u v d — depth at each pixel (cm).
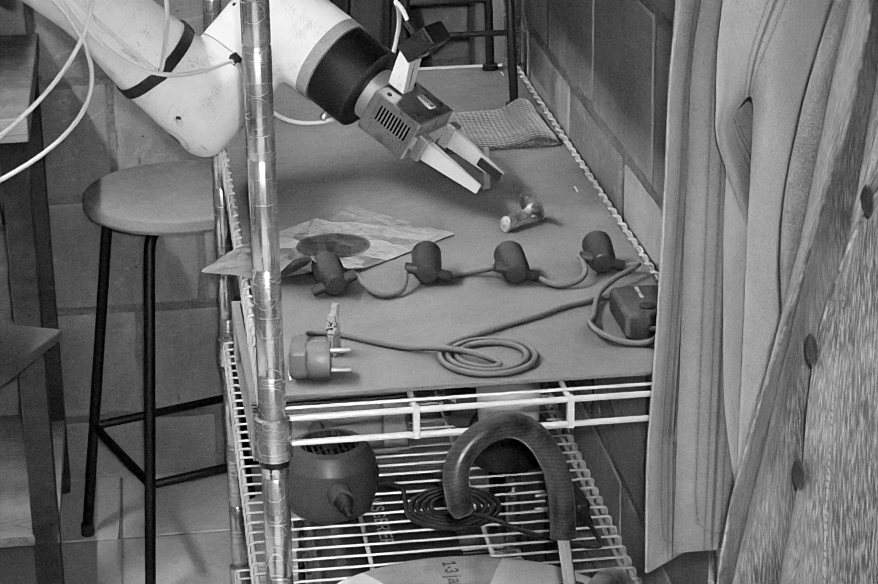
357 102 246.8
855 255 120.3
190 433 385.0
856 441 123.5
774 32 143.6
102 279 346.6
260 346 194.2
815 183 125.2
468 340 211.1
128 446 384.3
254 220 190.1
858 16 120.7
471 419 279.1
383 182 259.3
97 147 364.7
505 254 226.8
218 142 249.0
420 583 247.2
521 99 283.8
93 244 370.4
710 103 154.2
